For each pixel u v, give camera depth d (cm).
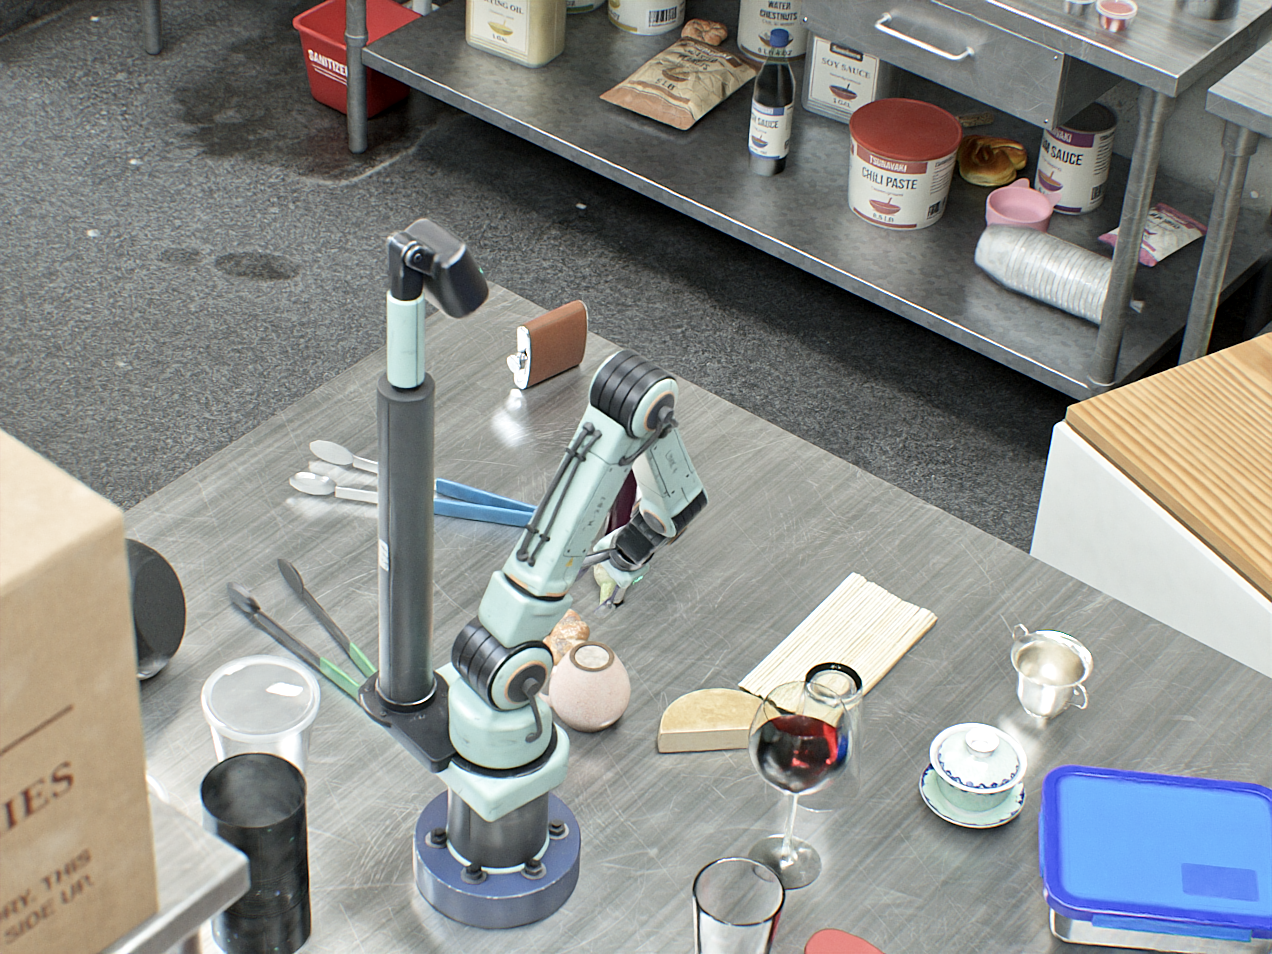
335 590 302.7
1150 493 340.4
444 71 513.9
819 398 480.5
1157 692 296.5
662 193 485.7
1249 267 475.6
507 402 332.3
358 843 272.1
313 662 292.2
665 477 254.1
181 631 288.3
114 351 480.4
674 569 308.8
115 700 139.6
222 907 155.5
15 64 559.0
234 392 472.7
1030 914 269.2
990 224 476.6
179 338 484.6
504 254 511.5
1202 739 290.8
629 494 306.2
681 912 267.1
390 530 246.2
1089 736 290.3
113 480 451.5
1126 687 296.9
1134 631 304.4
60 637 133.6
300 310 493.5
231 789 255.4
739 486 321.5
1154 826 270.2
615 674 283.3
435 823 268.6
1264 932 259.8
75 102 547.9
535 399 333.1
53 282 496.5
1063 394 485.5
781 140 485.2
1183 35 409.2
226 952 258.4
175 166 530.3
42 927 143.4
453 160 537.3
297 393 473.4
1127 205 420.4
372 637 296.8
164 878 153.8
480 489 318.5
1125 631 304.4
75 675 135.9
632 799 279.2
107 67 559.7
